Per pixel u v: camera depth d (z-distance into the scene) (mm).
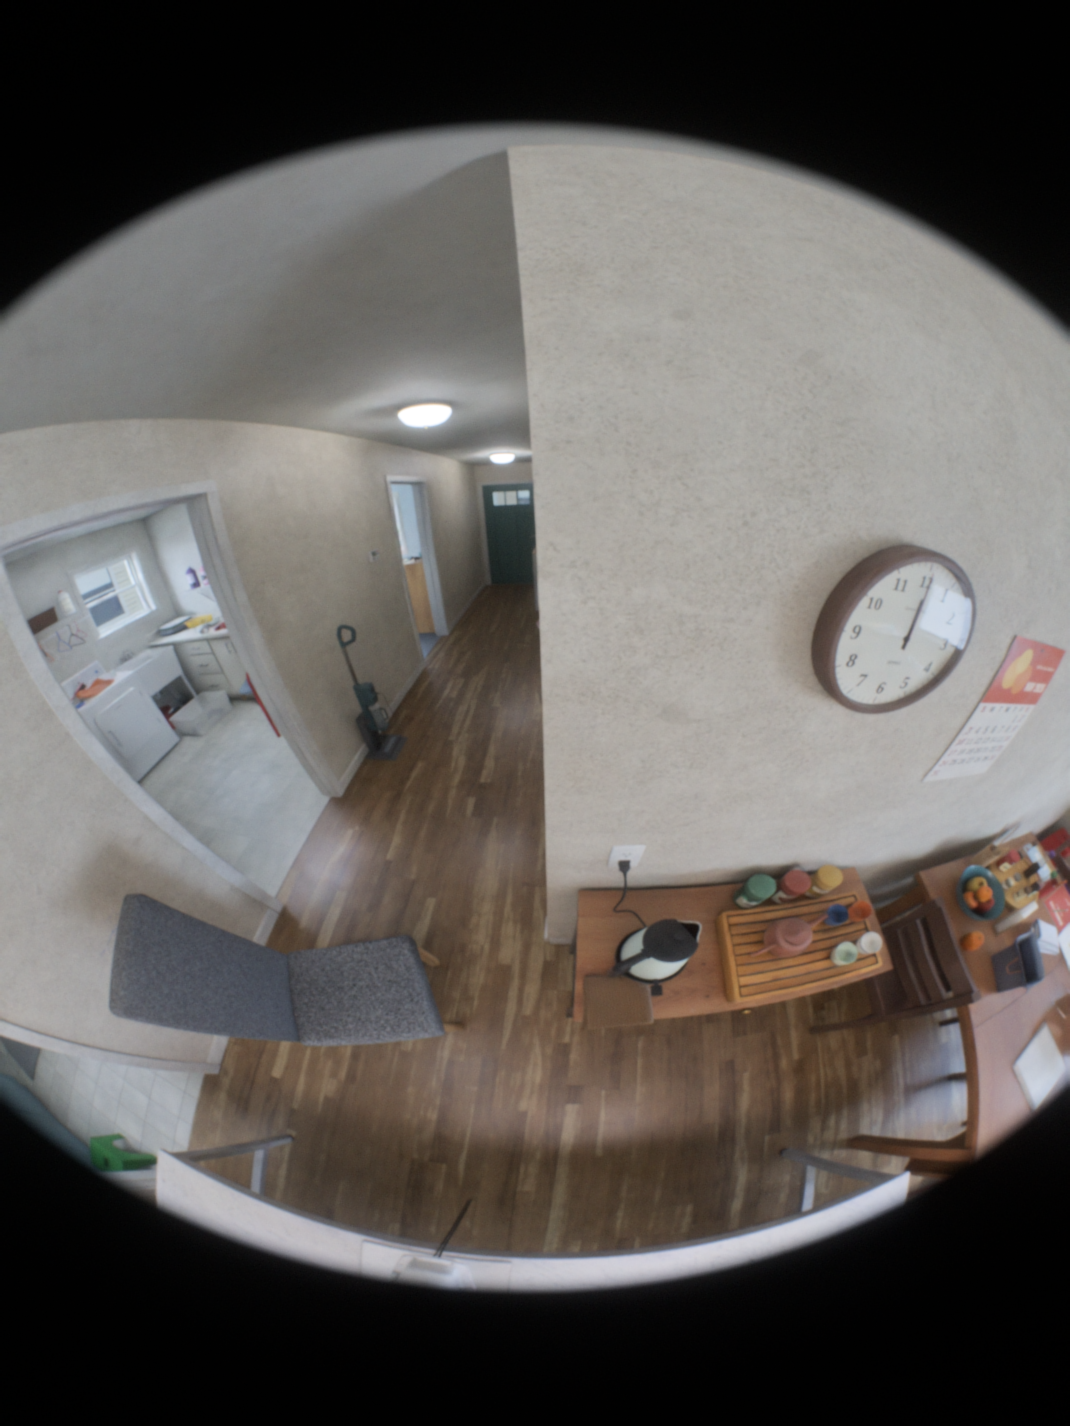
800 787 595
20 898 315
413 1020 761
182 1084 438
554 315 189
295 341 468
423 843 1894
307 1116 516
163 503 842
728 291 133
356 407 1236
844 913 636
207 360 393
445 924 1472
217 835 1850
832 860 811
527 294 169
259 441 1143
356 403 1174
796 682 450
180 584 2921
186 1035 601
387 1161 379
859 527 298
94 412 330
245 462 1122
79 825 604
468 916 1512
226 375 523
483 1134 560
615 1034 970
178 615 3182
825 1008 858
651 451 288
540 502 337
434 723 2862
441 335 620
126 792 799
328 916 1467
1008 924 403
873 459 237
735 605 390
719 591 382
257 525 1336
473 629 4546
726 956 648
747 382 215
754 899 736
